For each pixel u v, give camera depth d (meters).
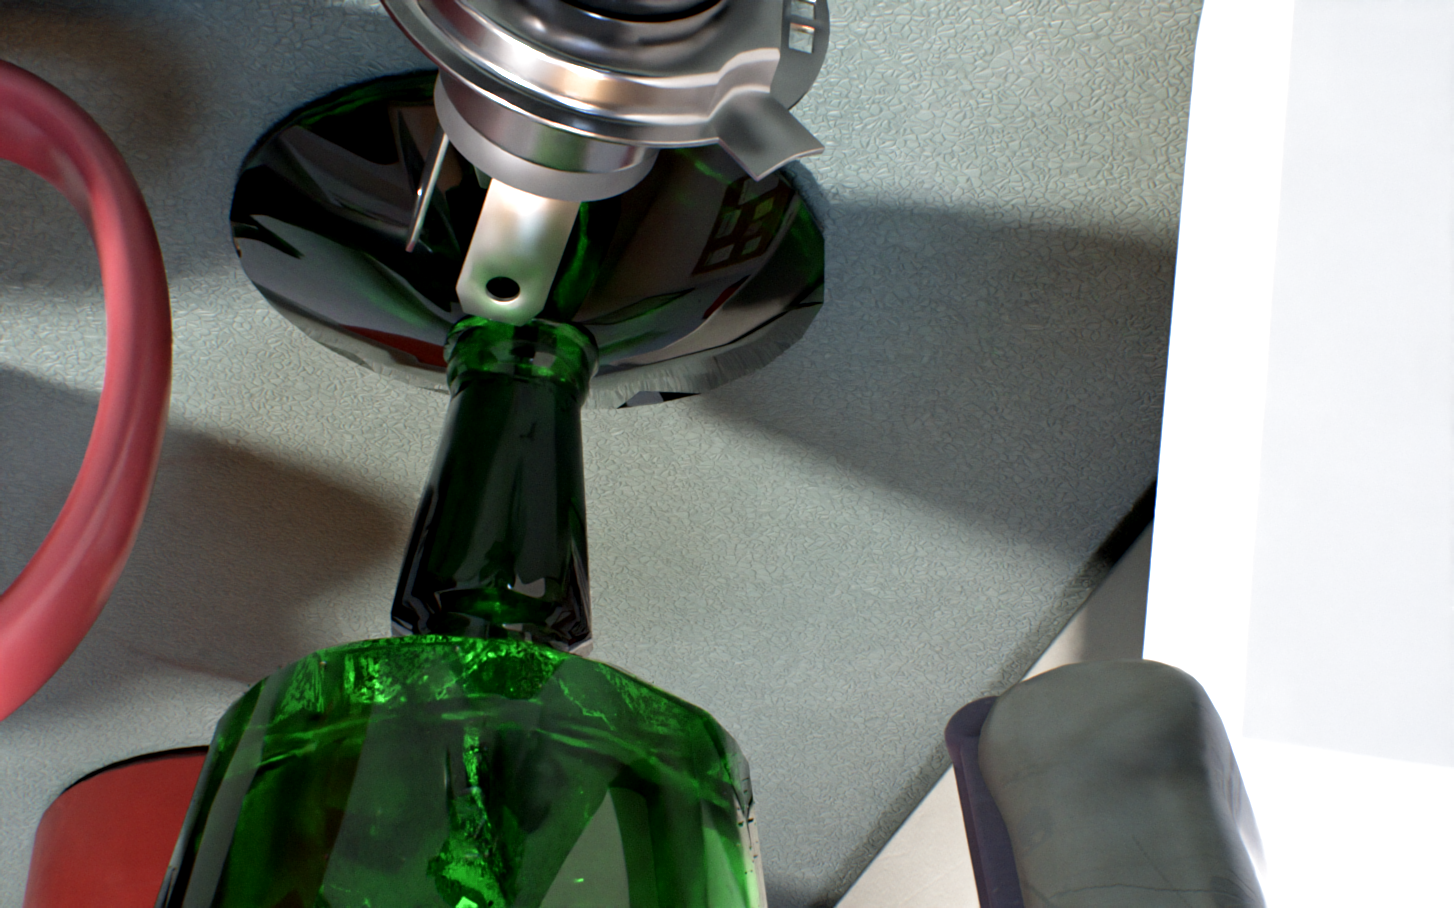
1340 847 0.241
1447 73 0.259
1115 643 0.446
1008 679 0.494
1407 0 0.263
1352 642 0.239
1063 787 0.178
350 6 0.375
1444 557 0.241
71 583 0.337
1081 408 0.432
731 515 0.461
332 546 0.475
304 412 0.446
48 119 0.360
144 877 0.522
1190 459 0.301
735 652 0.493
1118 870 0.172
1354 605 0.240
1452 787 0.234
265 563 0.481
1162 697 0.182
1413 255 0.252
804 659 0.493
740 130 0.322
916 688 0.498
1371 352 0.249
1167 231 0.399
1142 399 0.430
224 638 0.500
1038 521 0.456
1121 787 0.177
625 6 0.320
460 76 0.317
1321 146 0.257
